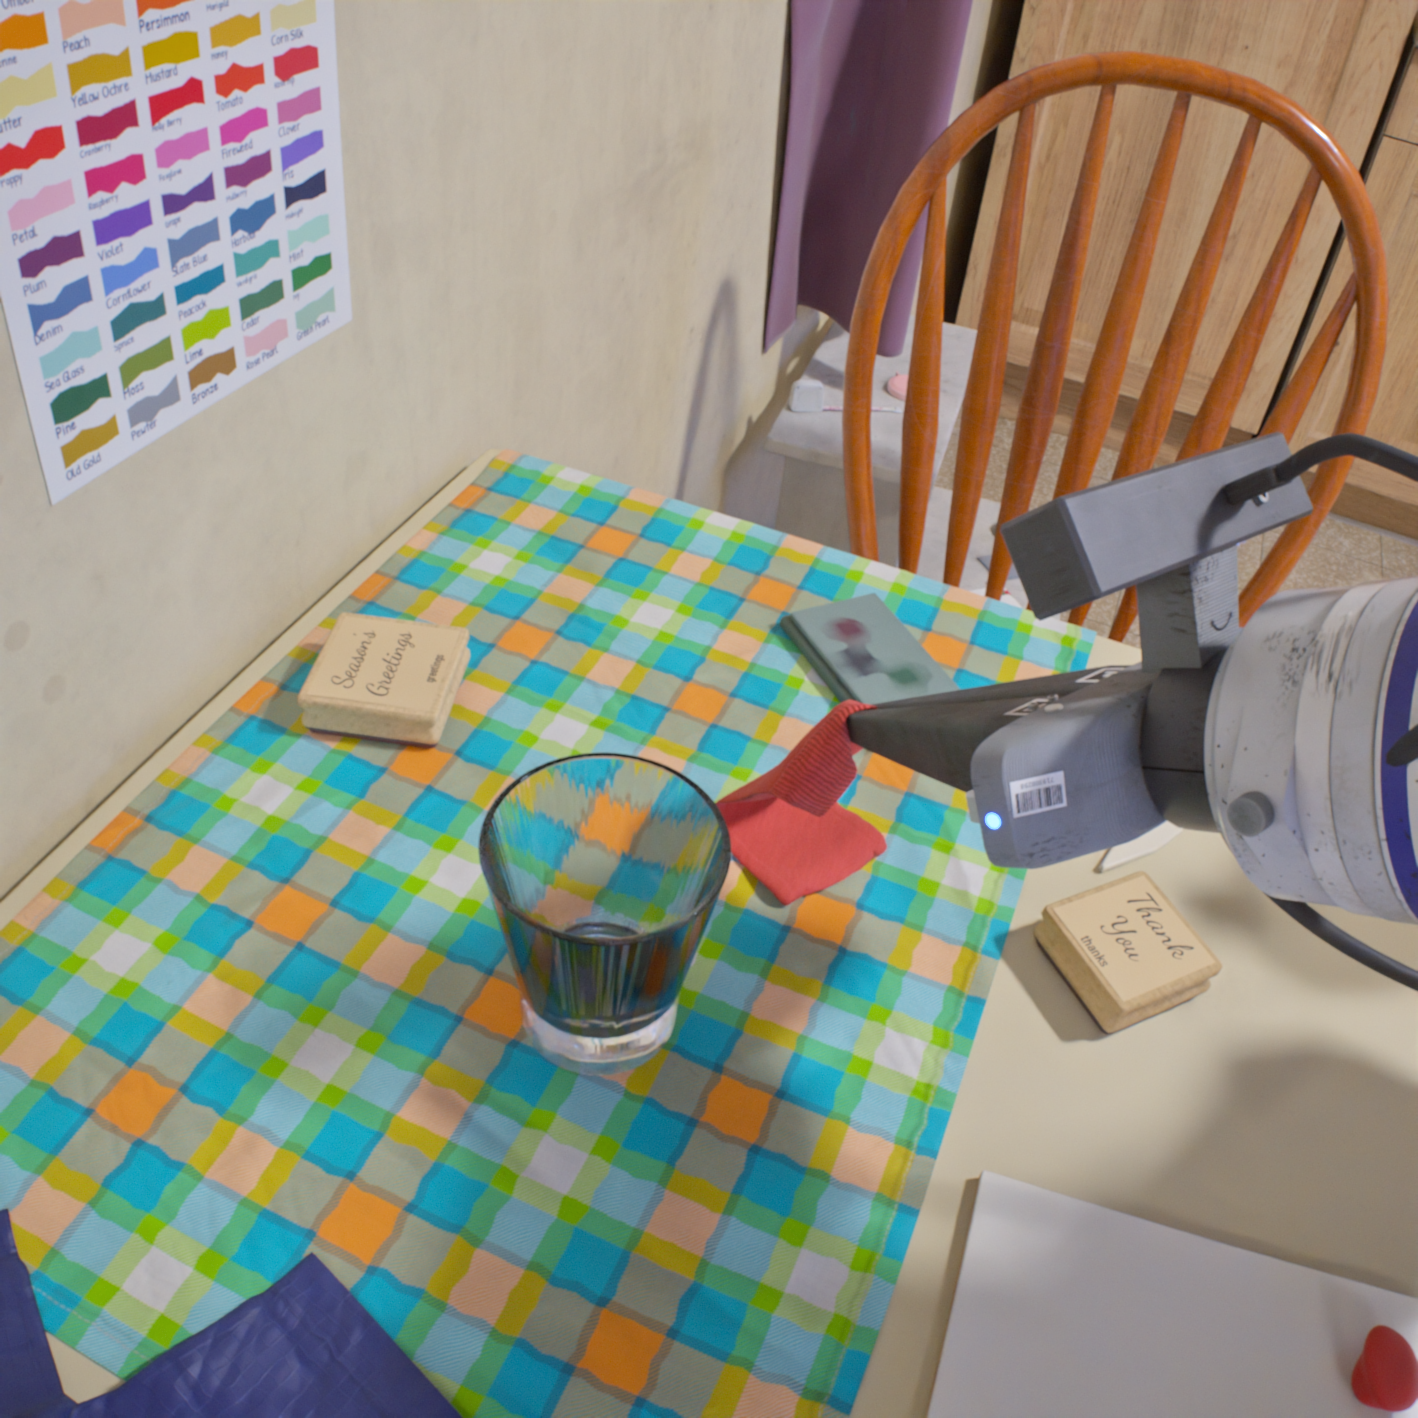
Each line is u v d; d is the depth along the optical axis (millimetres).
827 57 1232
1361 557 2203
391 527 768
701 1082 487
